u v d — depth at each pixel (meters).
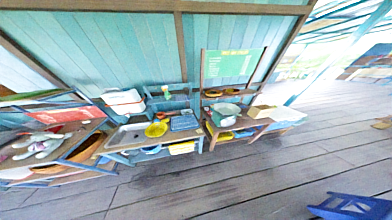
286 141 1.343
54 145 0.647
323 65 1.281
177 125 0.910
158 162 1.165
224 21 0.775
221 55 0.835
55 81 0.825
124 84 1.001
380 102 2.242
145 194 0.874
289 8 0.762
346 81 4.136
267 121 0.921
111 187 0.938
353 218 0.540
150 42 0.783
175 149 0.783
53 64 0.767
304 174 0.954
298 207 0.746
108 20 0.650
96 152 0.705
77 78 0.875
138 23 0.689
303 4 0.792
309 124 1.652
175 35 0.781
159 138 0.805
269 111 0.911
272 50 1.039
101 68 0.853
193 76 1.087
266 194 0.845
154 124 0.905
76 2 0.549
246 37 0.894
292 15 0.824
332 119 1.745
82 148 0.952
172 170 1.058
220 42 0.883
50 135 0.634
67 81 0.877
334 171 0.964
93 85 0.948
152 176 1.012
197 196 0.841
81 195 0.892
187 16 0.711
